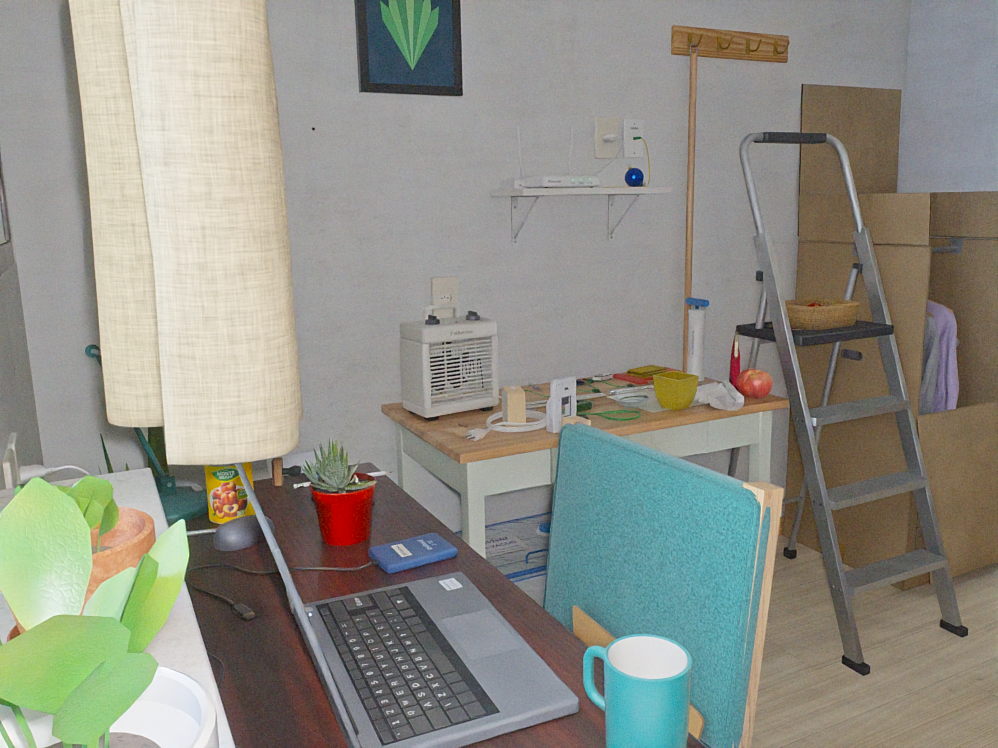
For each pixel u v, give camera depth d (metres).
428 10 2.188
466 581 1.111
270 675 0.932
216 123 0.682
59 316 1.935
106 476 1.007
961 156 2.898
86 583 0.376
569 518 1.310
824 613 2.554
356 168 2.193
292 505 1.458
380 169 2.223
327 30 2.101
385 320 2.300
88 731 0.329
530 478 1.972
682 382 2.127
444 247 2.344
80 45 0.803
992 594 2.652
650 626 1.152
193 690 0.382
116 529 0.645
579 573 1.289
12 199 1.854
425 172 2.281
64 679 0.311
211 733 0.352
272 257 0.733
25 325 1.906
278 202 0.742
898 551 2.686
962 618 2.507
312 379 2.234
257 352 0.736
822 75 2.875
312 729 0.835
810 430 2.304
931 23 2.944
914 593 2.669
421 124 2.253
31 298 1.903
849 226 2.715
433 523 1.364
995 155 2.791
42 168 1.870
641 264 2.661
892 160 3.078
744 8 2.677
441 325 2.085
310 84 2.104
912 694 2.133
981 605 2.583
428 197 2.297
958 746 1.929
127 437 2.046
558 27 2.390
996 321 2.819
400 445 2.283
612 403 2.261
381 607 1.041
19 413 1.512
